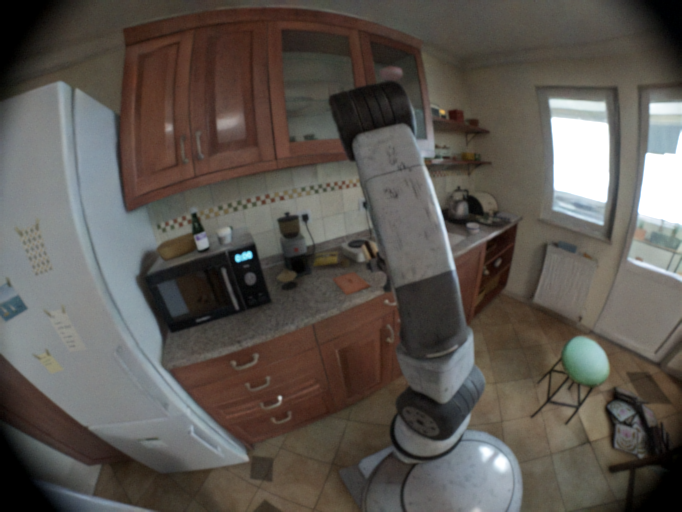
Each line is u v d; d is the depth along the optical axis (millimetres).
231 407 728
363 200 1439
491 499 178
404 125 259
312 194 1267
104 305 331
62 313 226
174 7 357
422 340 266
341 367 985
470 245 1207
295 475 735
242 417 768
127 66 322
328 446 937
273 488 629
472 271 1367
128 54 297
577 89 721
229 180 1010
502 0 436
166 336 694
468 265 1309
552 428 587
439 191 1808
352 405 1219
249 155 757
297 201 1232
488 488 207
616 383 513
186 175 652
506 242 1821
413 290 267
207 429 604
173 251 698
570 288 1220
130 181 524
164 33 342
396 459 428
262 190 1115
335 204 1357
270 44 618
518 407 869
